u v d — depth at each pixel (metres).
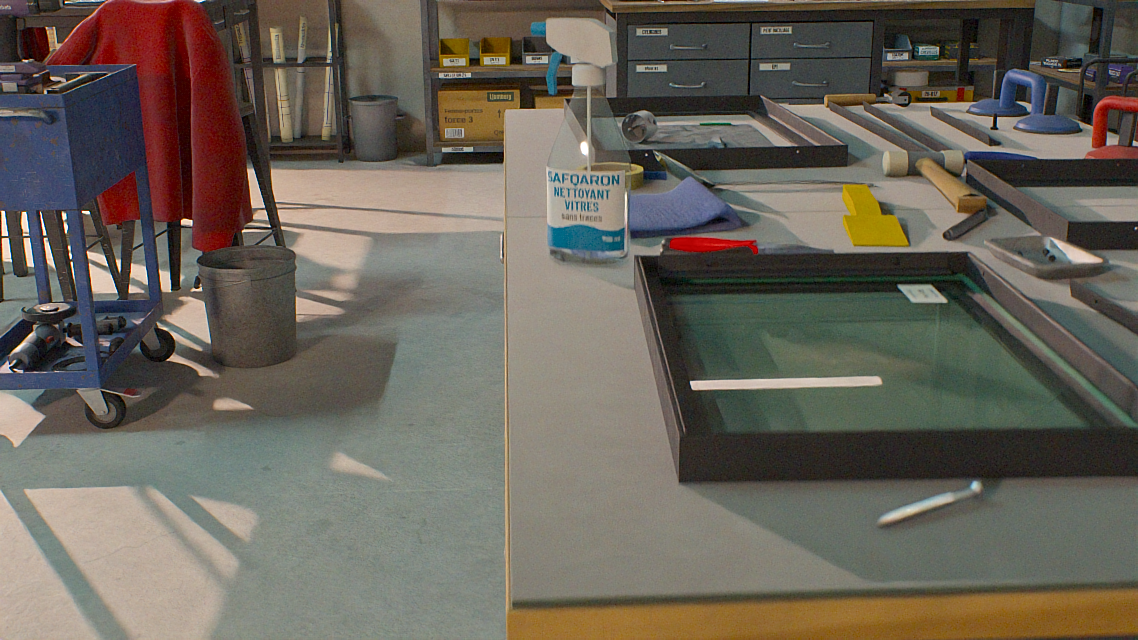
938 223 1.636
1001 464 0.892
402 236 5.157
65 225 5.389
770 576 0.766
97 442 3.146
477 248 4.960
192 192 3.920
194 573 2.512
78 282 3.062
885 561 0.783
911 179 1.908
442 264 4.736
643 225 1.591
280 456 3.056
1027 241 1.482
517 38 6.865
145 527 2.704
